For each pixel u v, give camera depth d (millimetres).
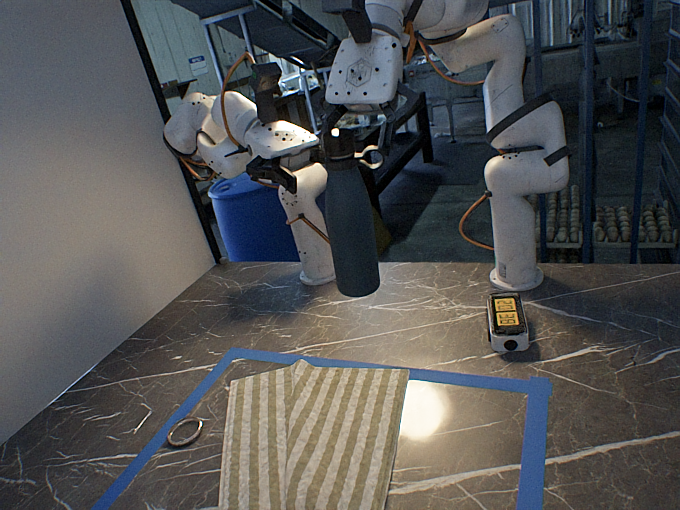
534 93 6012
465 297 1125
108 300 1241
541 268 1166
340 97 651
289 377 993
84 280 1177
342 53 662
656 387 768
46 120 1084
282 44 3881
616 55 4583
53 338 1103
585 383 810
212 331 1233
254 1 3134
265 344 1128
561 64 4819
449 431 783
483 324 1019
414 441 781
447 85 5398
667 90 2075
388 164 4155
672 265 1058
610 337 897
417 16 707
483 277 1187
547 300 1045
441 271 1258
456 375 898
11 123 1013
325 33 4044
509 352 923
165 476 825
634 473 646
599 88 6192
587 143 1790
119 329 1272
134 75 1311
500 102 1007
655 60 4480
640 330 895
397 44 640
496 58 1003
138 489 810
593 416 746
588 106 1727
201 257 1563
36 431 1011
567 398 790
